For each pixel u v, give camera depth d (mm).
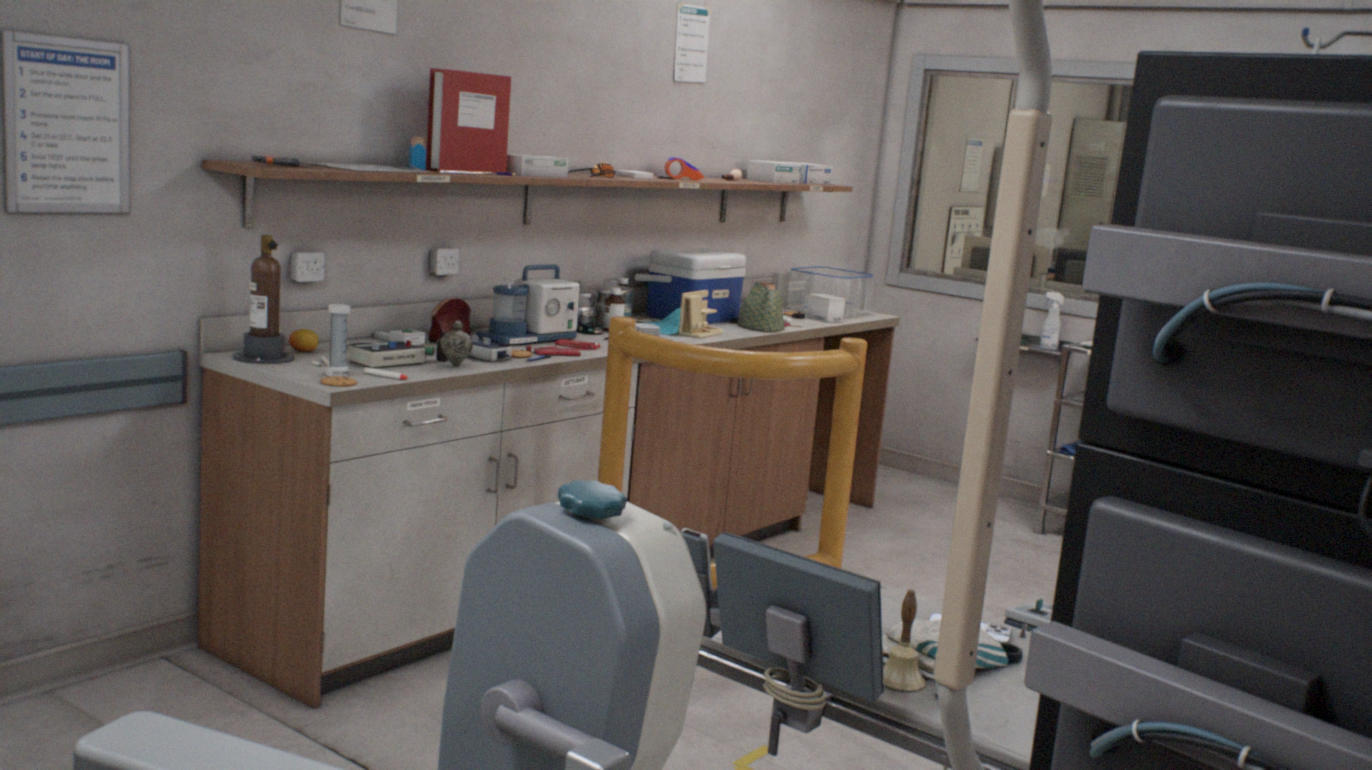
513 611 1180
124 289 3578
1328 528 1133
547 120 4727
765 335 5025
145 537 3771
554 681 1157
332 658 3640
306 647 3615
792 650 2047
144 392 3657
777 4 5707
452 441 3844
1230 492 1190
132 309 3607
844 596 1965
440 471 3828
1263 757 1065
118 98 3459
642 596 1134
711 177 5567
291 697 3682
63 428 3518
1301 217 1065
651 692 1166
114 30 3425
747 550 2062
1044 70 1332
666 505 4757
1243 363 1135
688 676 1203
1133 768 1238
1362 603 1082
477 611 1210
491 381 3895
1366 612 1080
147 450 3723
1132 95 1228
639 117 5124
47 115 3325
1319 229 1055
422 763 3382
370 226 4189
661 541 1180
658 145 5248
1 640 3500
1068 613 1316
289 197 3932
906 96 6521
